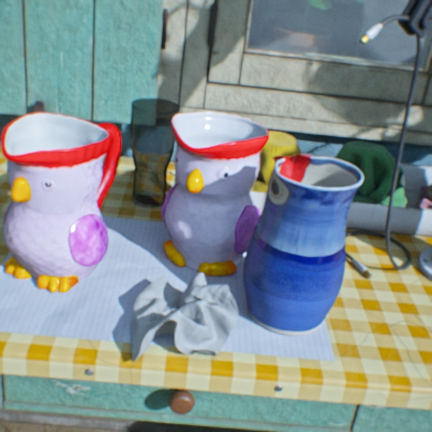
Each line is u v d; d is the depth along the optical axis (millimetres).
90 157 711
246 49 1089
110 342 695
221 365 681
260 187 1009
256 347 714
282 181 657
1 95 1040
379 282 872
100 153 721
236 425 782
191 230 797
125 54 1020
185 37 1069
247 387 682
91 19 991
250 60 1087
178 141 747
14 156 671
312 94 1119
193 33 1065
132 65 1030
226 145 731
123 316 739
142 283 805
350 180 706
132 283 803
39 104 1032
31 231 728
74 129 778
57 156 685
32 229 728
